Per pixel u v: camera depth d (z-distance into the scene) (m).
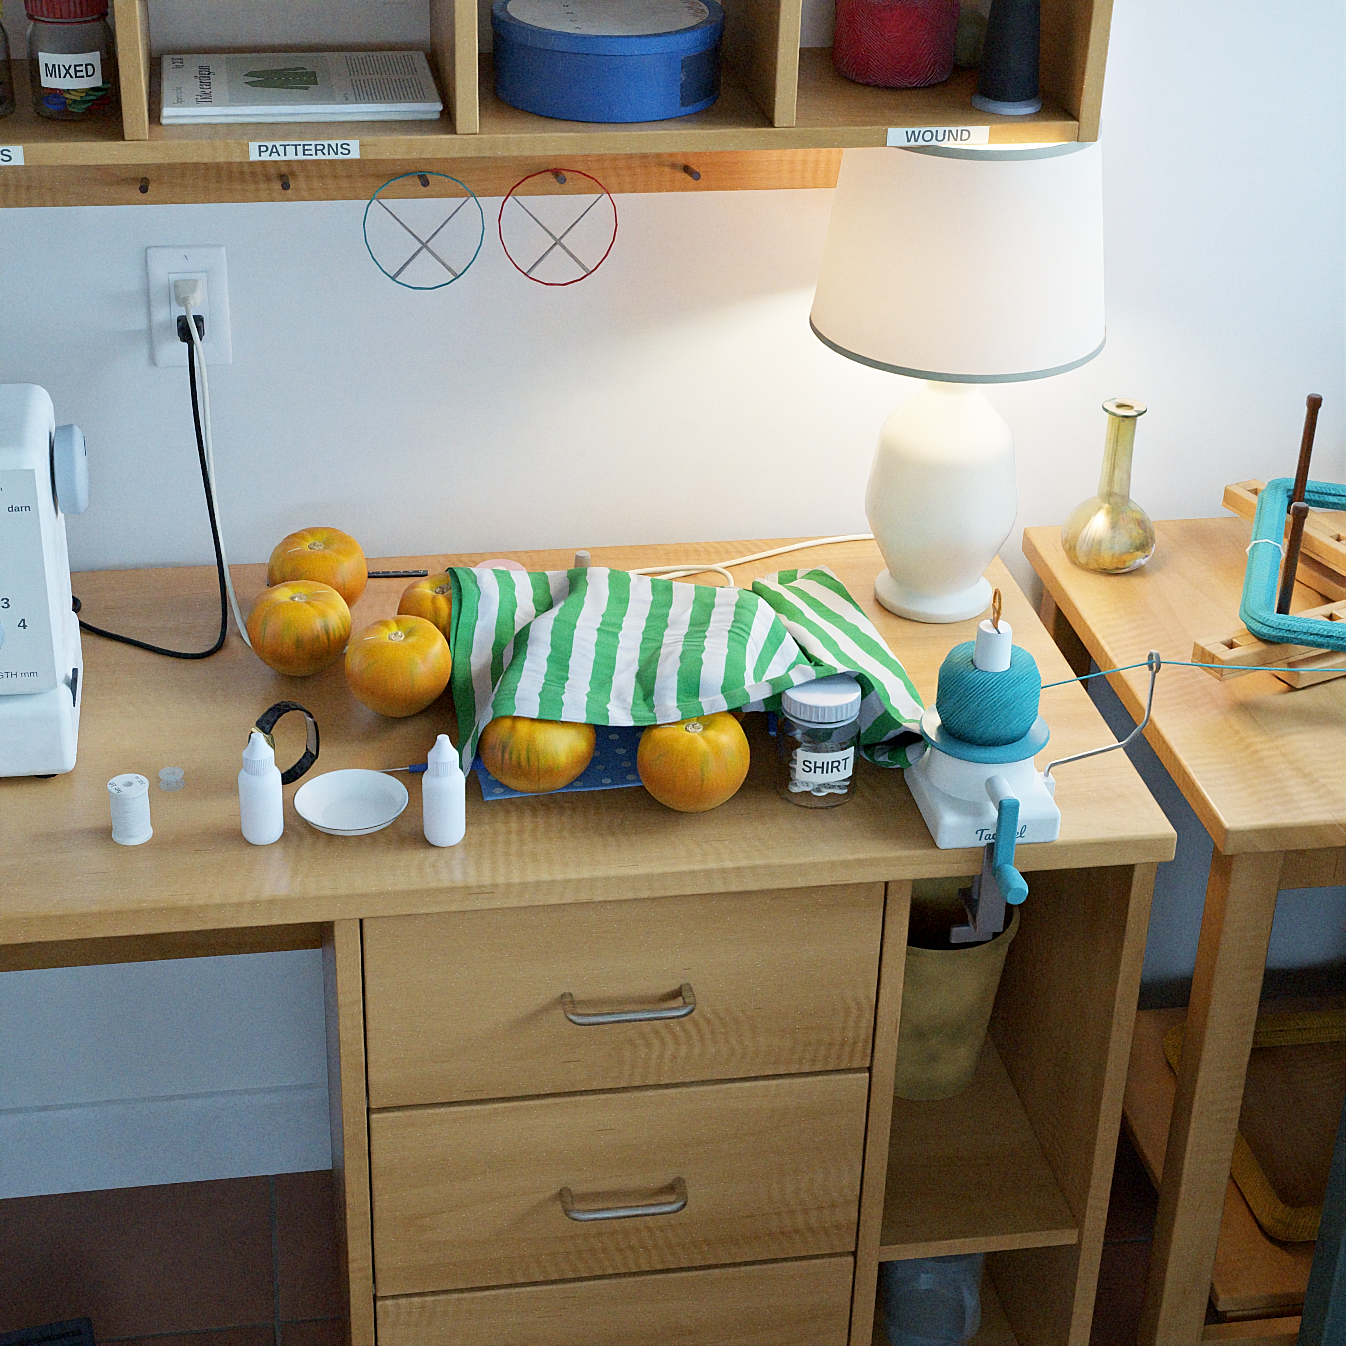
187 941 2.523
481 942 1.951
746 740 1.969
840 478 2.450
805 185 2.279
